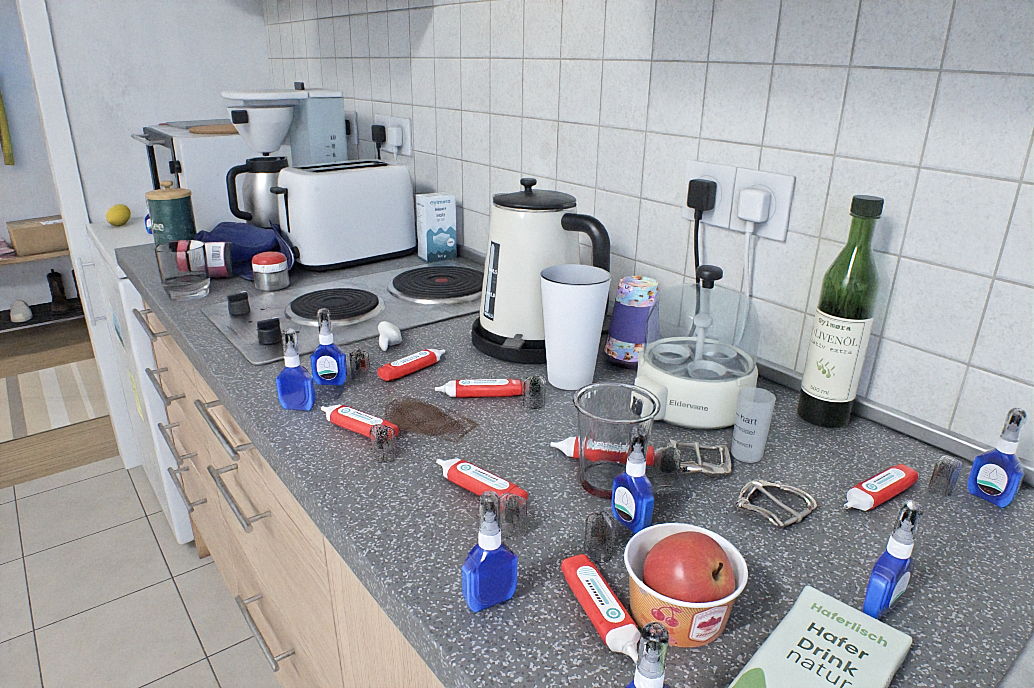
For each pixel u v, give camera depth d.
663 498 0.659
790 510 0.627
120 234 1.806
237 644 1.582
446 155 1.440
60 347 3.185
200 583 1.766
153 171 1.922
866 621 0.484
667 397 0.779
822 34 0.761
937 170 0.700
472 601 0.510
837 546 0.595
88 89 1.855
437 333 1.047
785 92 0.814
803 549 0.591
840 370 0.758
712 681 0.461
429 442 0.749
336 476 0.684
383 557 0.573
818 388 0.778
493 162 1.315
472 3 1.251
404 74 1.499
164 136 1.687
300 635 1.038
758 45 0.827
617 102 1.031
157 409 1.689
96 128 1.898
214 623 1.639
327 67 1.801
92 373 2.918
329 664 0.932
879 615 0.508
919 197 0.721
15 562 1.807
